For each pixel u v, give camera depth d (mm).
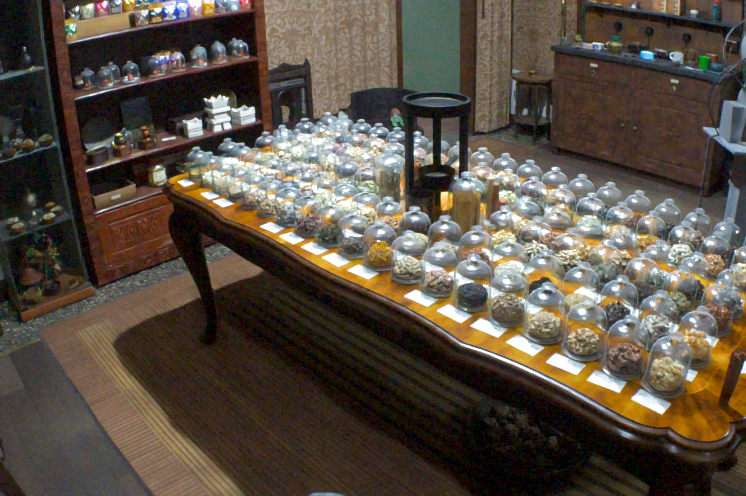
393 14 4499
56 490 1871
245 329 2819
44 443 2084
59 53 2667
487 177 1894
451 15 5980
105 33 2831
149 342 2722
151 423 2222
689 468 1048
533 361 1287
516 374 1278
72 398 2344
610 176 4539
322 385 2443
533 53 5442
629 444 1076
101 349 2665
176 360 2599
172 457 2060
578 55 4542
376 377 2476
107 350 2659
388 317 1519
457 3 5873
